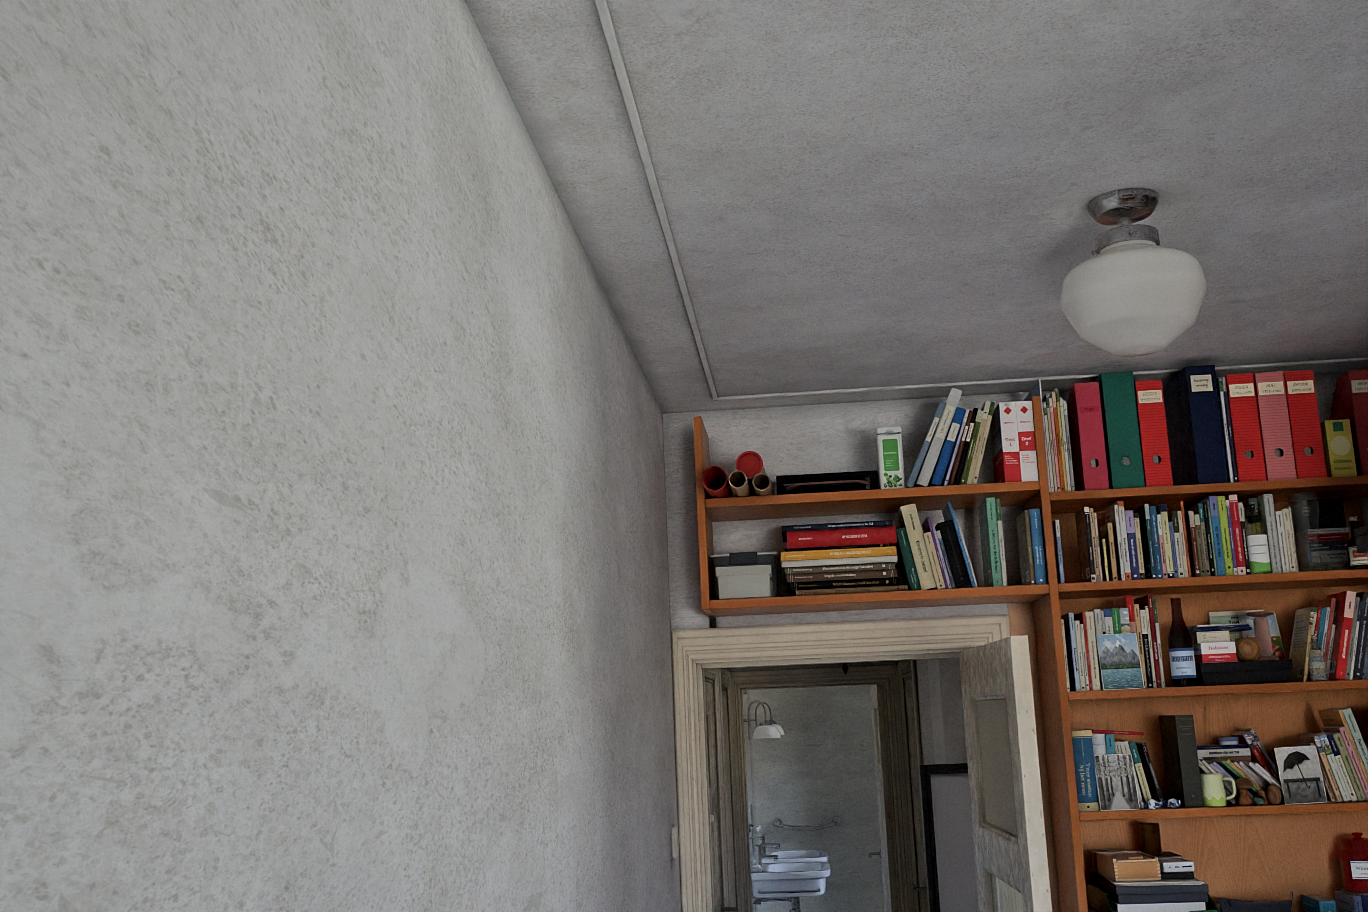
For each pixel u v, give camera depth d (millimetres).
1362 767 3418
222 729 877
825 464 3969
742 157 2212
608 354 2887
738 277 2815
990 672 3321
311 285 1090
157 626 797
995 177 2338
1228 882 3640
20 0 688
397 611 1272
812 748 10181
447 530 1471
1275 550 3541
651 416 3711
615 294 2894
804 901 9984
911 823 7049
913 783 6967
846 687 10241
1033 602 3812
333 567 1104
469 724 1519
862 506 3774
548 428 2121
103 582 738
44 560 681
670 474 4008
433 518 1417
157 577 800
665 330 3177
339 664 1105
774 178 2304
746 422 4015
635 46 1834
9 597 649
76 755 700
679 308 3011
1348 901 3486
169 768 801
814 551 3637
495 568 1694
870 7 1757
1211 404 3613
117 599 752
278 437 1001
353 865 1111
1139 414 3630
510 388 1848
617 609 2801
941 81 1972
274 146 1026
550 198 2261
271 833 947
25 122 686
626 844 2736
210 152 909
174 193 851
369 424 1220
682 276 2772
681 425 4032
